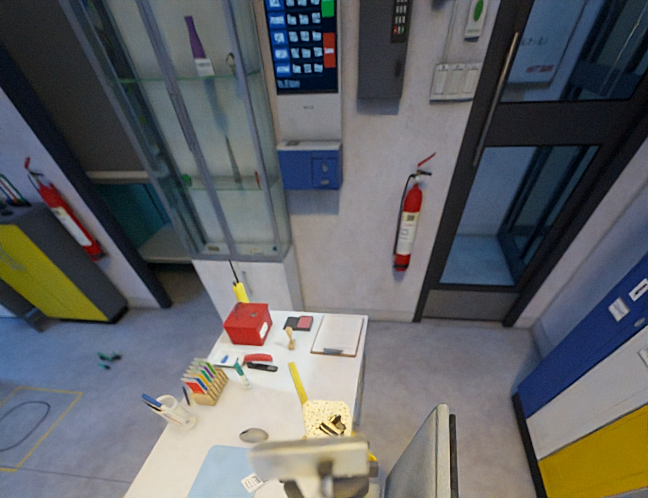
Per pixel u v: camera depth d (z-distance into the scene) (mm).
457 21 962
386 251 1694
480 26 955
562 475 1151
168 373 1922
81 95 1546
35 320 2189
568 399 1171
